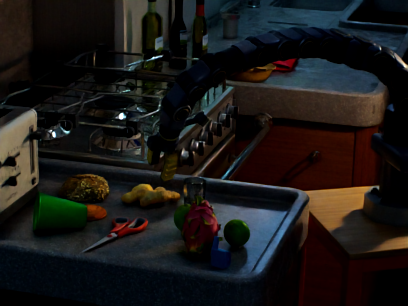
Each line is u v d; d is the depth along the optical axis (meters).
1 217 2.248
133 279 2.043
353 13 4.461
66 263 2.076
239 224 2.174
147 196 2.391
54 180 2.551
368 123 3.243
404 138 2.398
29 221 2.306
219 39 4.034
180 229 2.249
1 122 2.257
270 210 2.394
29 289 2.120
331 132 3.288
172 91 2.217
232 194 2.471
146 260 2.127
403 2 4.953
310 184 3.359
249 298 1.997
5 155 2.231
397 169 2.360
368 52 2.367
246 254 2.164
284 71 3.590
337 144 3.294
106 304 2.078
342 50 2.359
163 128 2.265
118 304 2.070
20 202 2.331
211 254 2.100
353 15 4.467
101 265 2.054
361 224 2.443
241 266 2.109
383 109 3.285
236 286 1.985
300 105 3.276
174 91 2.214
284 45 2.253
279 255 2.129
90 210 2.325
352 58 2.370
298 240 2.319
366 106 3.224
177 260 2.130
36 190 2.407
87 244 2.196
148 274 2.030
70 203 2.251
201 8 3.496
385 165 2.445
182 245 2.201
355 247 2.318
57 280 2.094
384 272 4.276
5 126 2.239
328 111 3.255
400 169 2.340
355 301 2.327
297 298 2.481
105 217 2.337
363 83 3.463
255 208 2.404
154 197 2.386
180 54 3.580
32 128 2.343
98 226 2.288
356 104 3.224
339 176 3.324
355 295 2.322
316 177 3.347
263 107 3.312
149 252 2.165
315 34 2.303
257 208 2.405
